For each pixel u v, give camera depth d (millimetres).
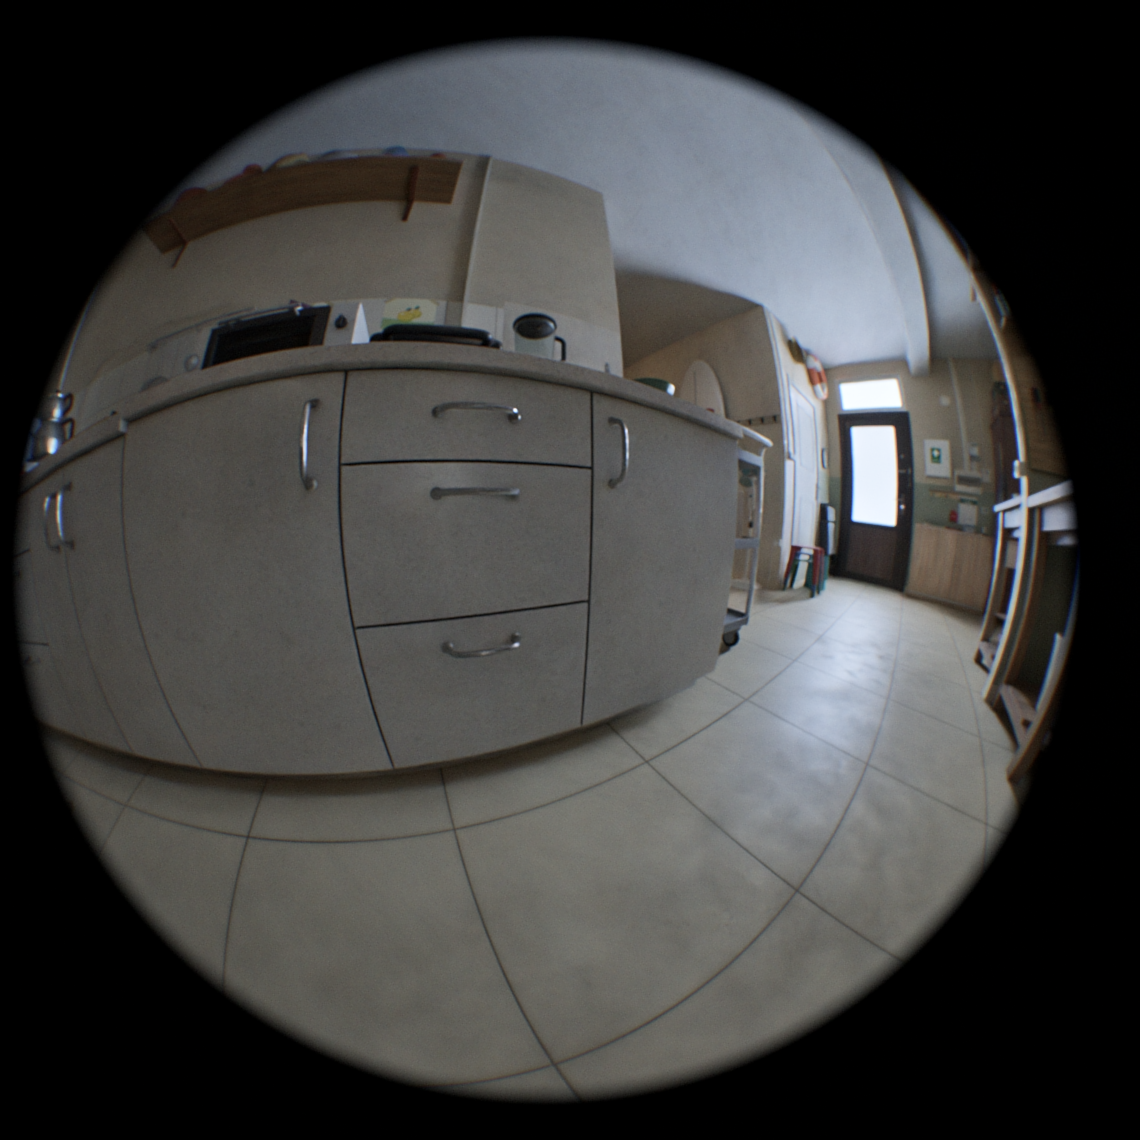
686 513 664
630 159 550
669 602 692
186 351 374
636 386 522
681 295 1857
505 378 439
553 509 522
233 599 314
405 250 664
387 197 500
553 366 447
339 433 355
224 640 311
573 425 506
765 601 1856
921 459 1391
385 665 447
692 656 785
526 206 765
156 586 227
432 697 491
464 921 243
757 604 1799
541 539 523
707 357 2417
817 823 309
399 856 346
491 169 610
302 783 442
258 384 269
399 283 710
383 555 419
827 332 1560
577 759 650
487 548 486
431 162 370
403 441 398
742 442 2315
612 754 661
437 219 654
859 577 2366
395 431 389
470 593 488
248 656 335
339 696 418
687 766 586
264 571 336
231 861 169
